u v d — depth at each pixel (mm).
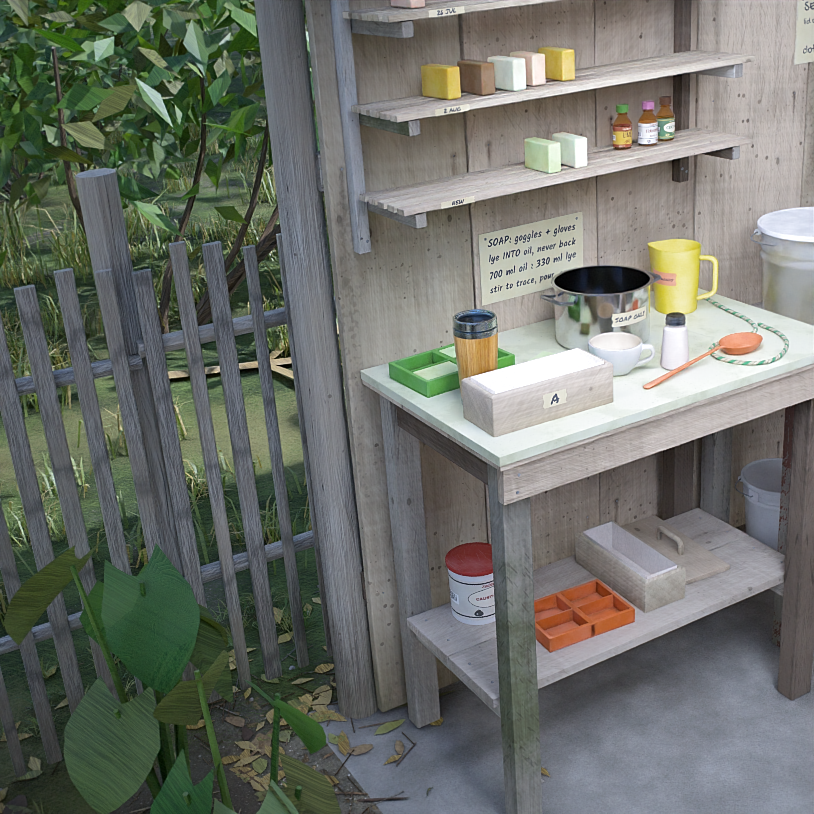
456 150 2394
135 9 3833
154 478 2628
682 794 2472
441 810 2481
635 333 2416
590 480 2870
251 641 3113
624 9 2492
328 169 2265
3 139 5715
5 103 8441
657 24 2546
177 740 2455
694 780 2508
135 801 2548
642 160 2354
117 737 2253
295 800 1985
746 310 2600
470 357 2160
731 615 3058
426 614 2605
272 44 2186
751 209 2857
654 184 2681
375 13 2038
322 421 2482
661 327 2541
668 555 2733
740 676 2822
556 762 2592
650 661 2903
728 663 2872
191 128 10164
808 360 2331
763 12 2683
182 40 4895
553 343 2500
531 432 2095
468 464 2197
